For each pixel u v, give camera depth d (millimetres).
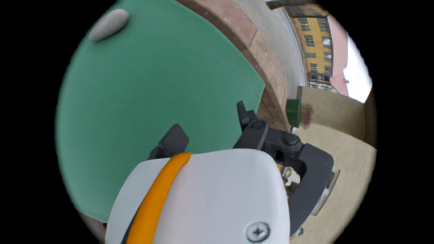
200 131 263
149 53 130
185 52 175
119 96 121
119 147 141
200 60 204
